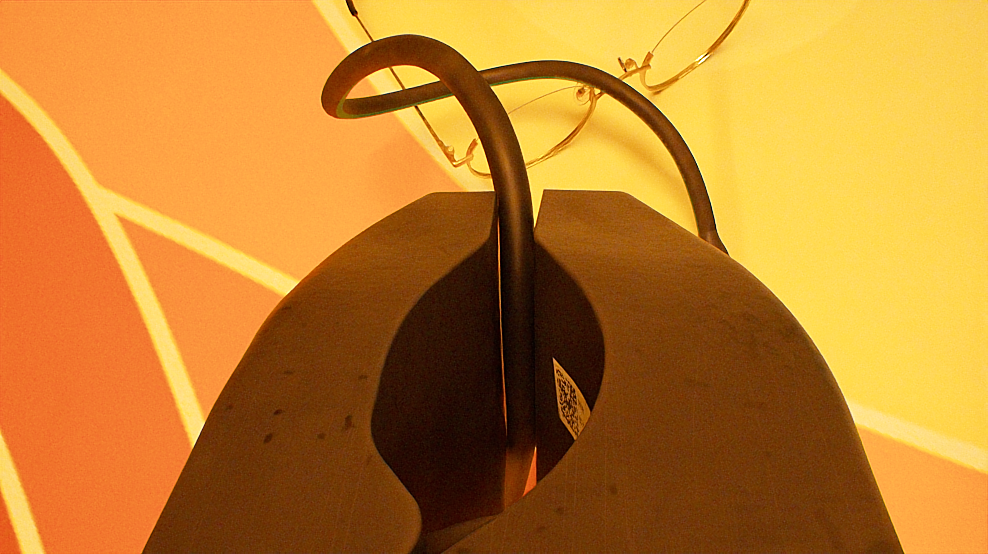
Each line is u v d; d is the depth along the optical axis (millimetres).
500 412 139
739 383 76
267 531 64
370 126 304
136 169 308
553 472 68
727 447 69
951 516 238
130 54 327
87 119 318
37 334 288
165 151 310
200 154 308
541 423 128
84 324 288
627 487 66
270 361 82
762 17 304
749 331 83
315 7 326
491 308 117
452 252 104
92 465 269
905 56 293
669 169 286
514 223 134
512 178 134
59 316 290
